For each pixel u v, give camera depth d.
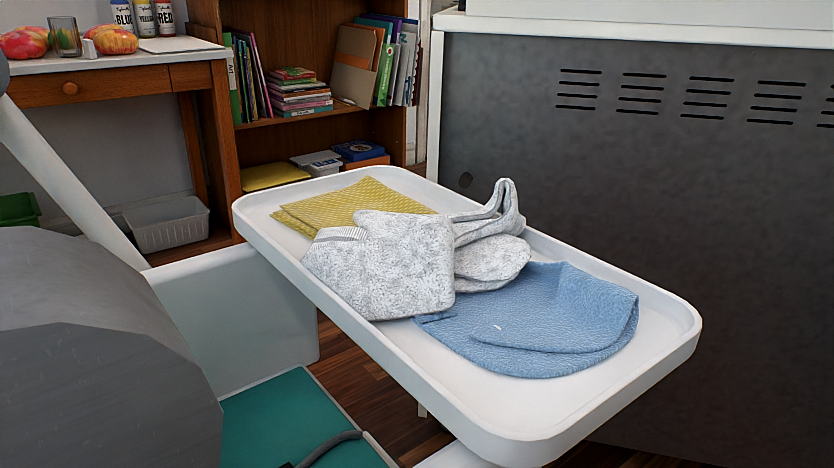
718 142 0.804
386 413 1.296
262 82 1.989
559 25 0.766
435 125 0.871
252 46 1.924
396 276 0.462
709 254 0.880
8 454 0.089
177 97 2.026
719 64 0.760
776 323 0.903
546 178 0.890
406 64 2.209
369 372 1.424
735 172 0.817
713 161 0.817
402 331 0.448
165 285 0.569
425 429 1.254
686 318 0.458
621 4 0.736
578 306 0.461
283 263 0.530
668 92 0.791
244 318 0.645
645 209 0.873
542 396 0.383
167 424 0.106
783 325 0.902
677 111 0.799
